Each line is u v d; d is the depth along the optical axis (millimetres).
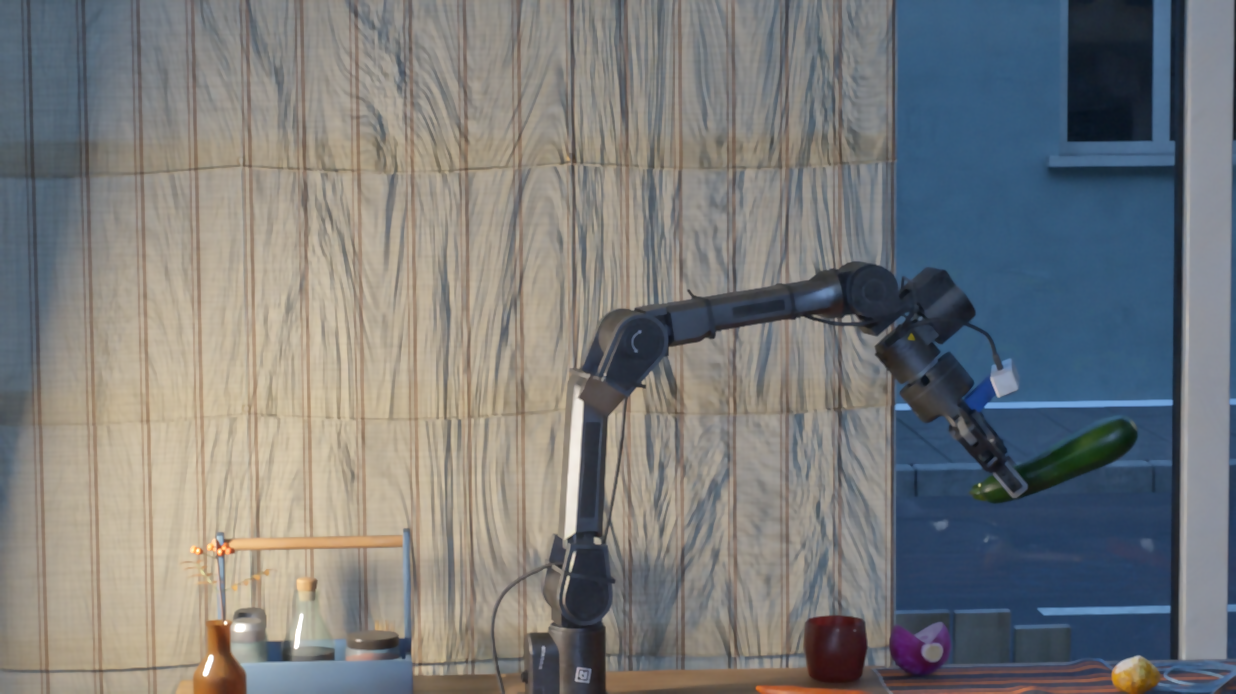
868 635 3707
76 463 3633
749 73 3625
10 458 3626
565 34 3607
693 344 3657
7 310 3607
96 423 3623
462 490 3663
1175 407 3856
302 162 3604
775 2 3618
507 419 3657
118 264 3607
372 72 3600
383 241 3624
